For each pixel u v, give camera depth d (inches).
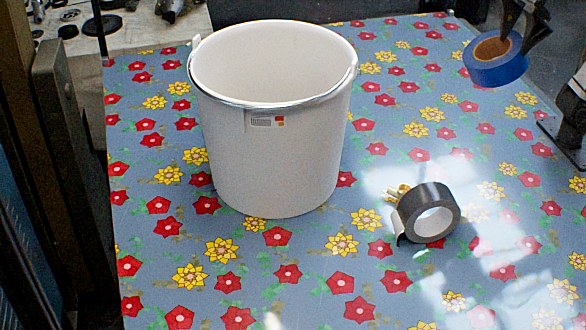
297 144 40.95
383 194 47.93
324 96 38.85
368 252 43.26
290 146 40.91
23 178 59.91
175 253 43.44
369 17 148.71
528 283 40.41
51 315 15.21
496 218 45.52
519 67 43.03
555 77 127.44
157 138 53.99
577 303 38.71
